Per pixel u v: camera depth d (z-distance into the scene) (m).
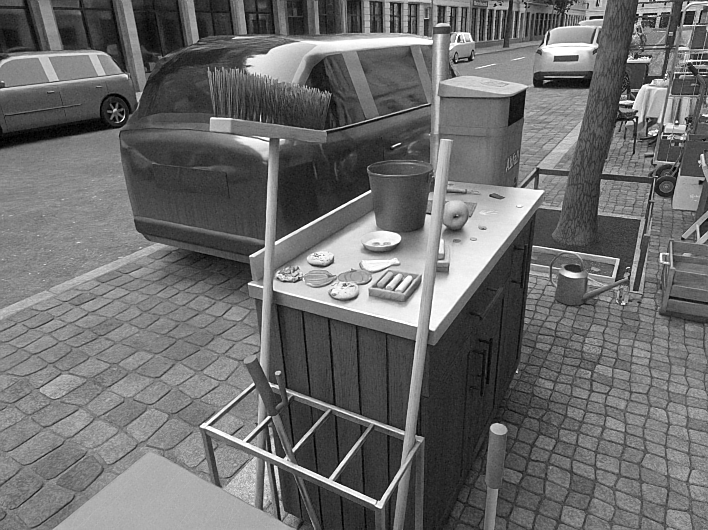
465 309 1.324
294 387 1.398
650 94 6.404
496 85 2.212
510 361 2.101
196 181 2.933
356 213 1.727
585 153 3.528
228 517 0.959
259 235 2.843
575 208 3.675
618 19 3.168
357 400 1.289
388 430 1.204
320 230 1.548
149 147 3.036
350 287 1.229
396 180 1.519
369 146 3.009
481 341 1.511
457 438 1.523
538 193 1.927
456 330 1.284
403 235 1.583
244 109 1.055
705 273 2.814
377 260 1.394
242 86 1.023
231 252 2.990
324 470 1.469
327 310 1.206
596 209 3.683
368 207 1.795
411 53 3.724
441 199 0.975
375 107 3.166
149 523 0.950
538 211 4.453
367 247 1.470
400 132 3.353
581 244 3.714
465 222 1.576
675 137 5.334
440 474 1.421
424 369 1.151
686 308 2.684
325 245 1.533
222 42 3.130
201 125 2.910
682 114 6.247
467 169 2.221
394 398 1.221
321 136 1.302
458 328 1.297
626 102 7.163
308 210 2.771
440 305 1.166
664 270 3.029
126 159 3.191
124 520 0.957
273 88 1.118
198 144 2.827
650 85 6.488
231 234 2.950
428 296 1.035
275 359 1.394
